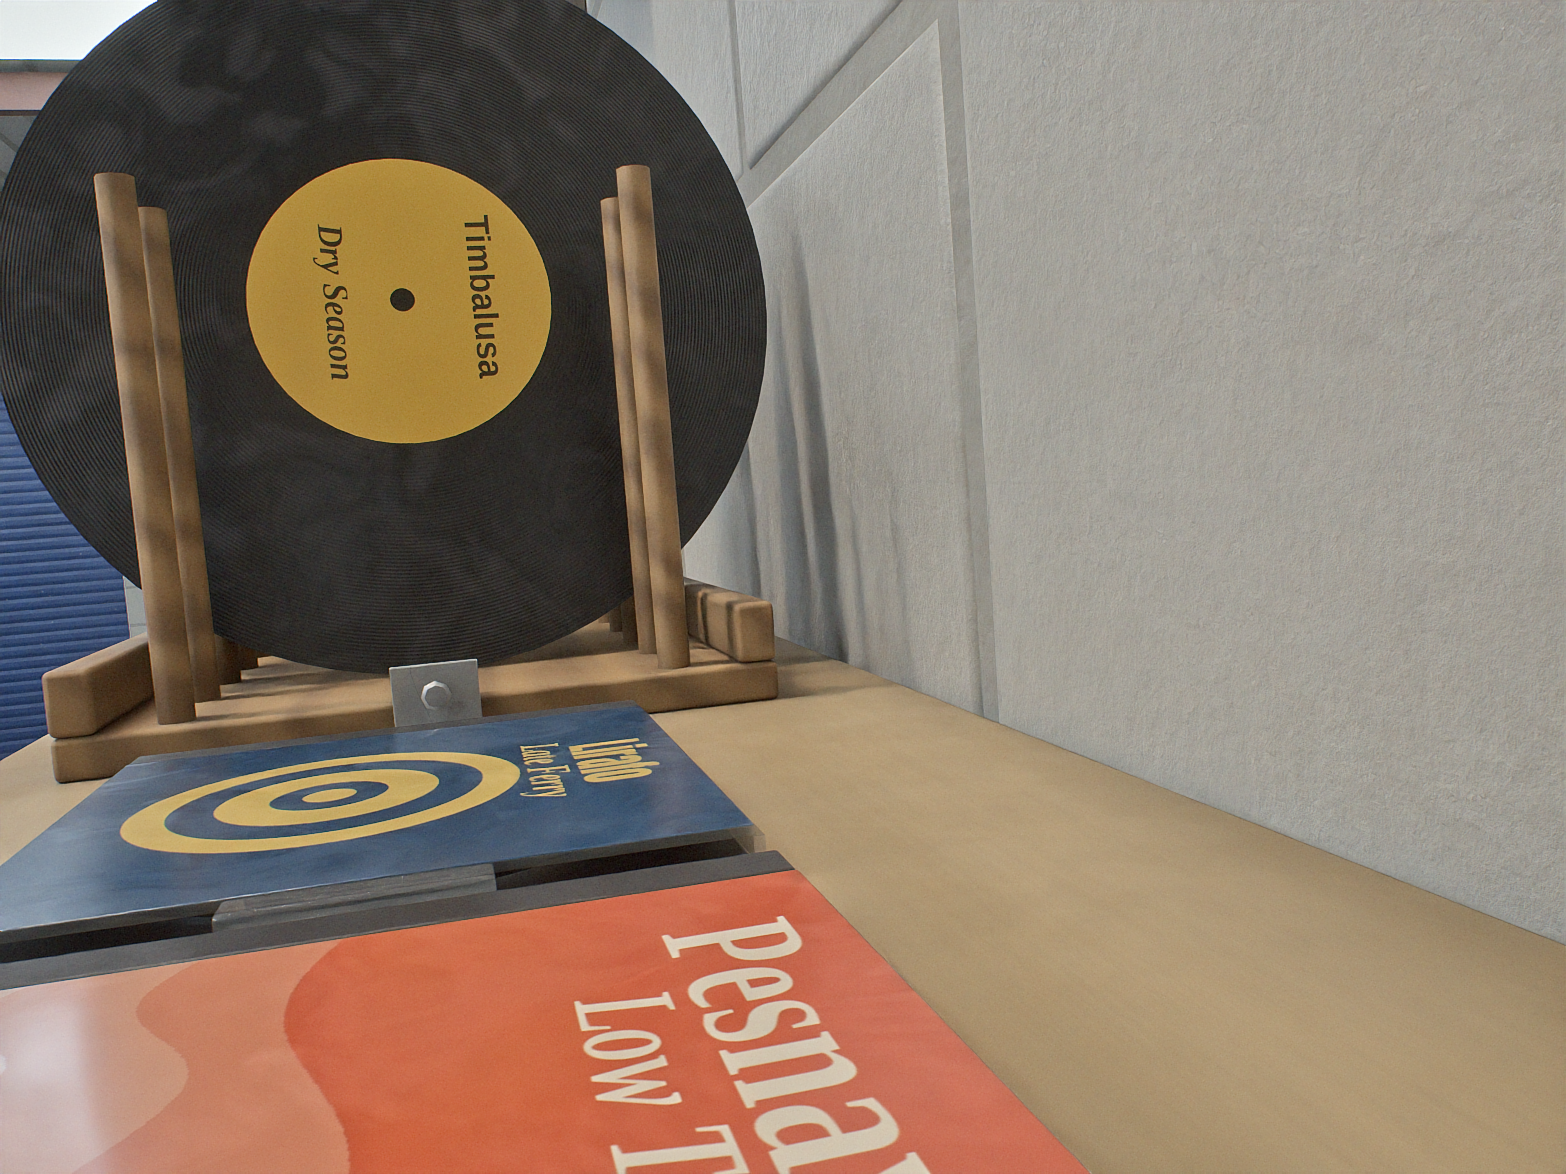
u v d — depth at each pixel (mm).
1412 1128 121
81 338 404
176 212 415
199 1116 120
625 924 165
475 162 439
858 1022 130
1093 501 277
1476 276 170
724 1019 133
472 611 422
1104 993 157
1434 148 175
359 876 196
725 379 451
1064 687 298
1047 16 278
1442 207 175
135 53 417
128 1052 136
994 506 328
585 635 496
